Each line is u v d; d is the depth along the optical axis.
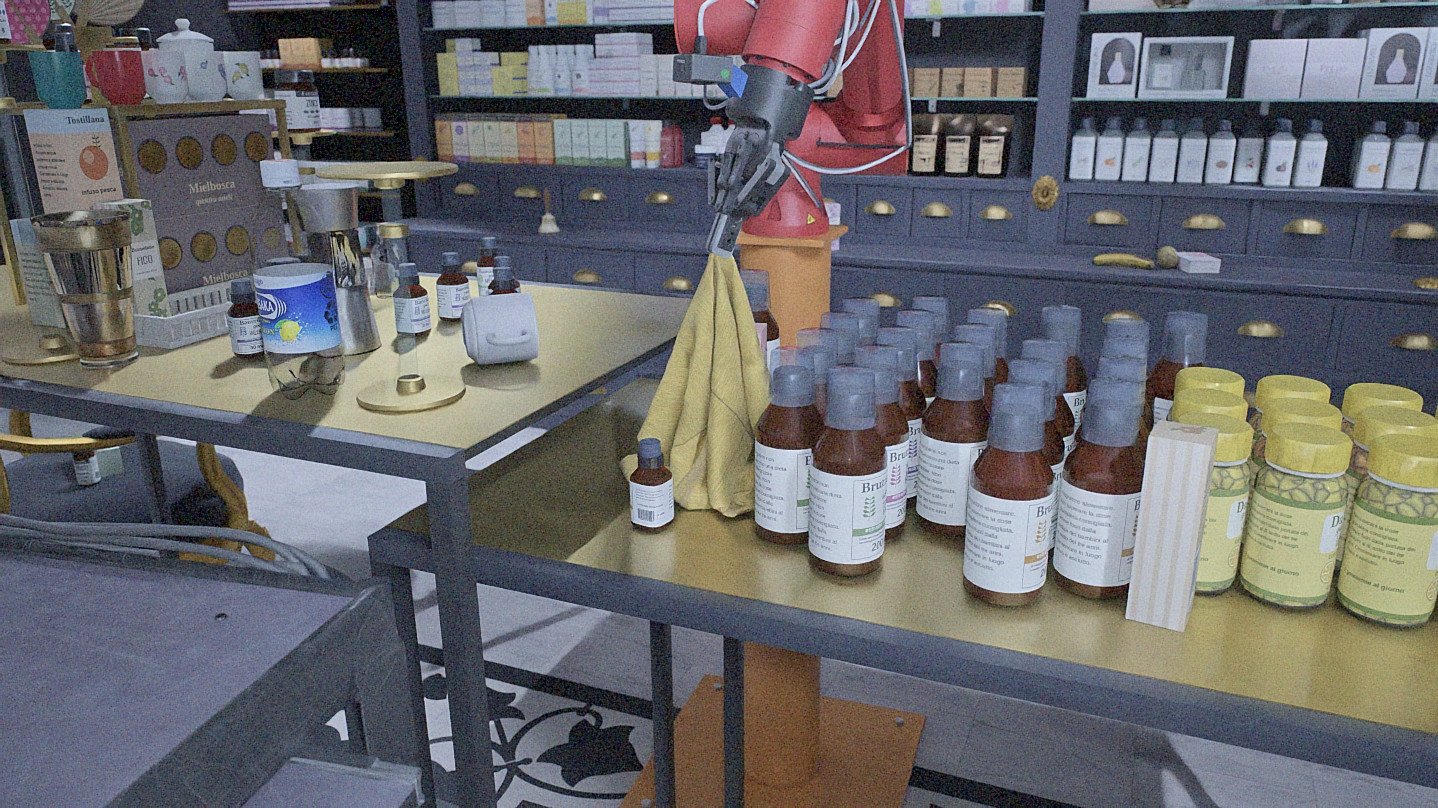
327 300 0.975
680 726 2.229
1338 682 0.715
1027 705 2.313
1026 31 3.450
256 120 1.425
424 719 1.023
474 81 4.016
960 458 0.910
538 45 4.165
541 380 1.043
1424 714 0.679
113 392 1.015
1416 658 0.743
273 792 0.602
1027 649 0.759
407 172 0.884
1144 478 0.762
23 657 0.576
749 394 0.996
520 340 1.039
